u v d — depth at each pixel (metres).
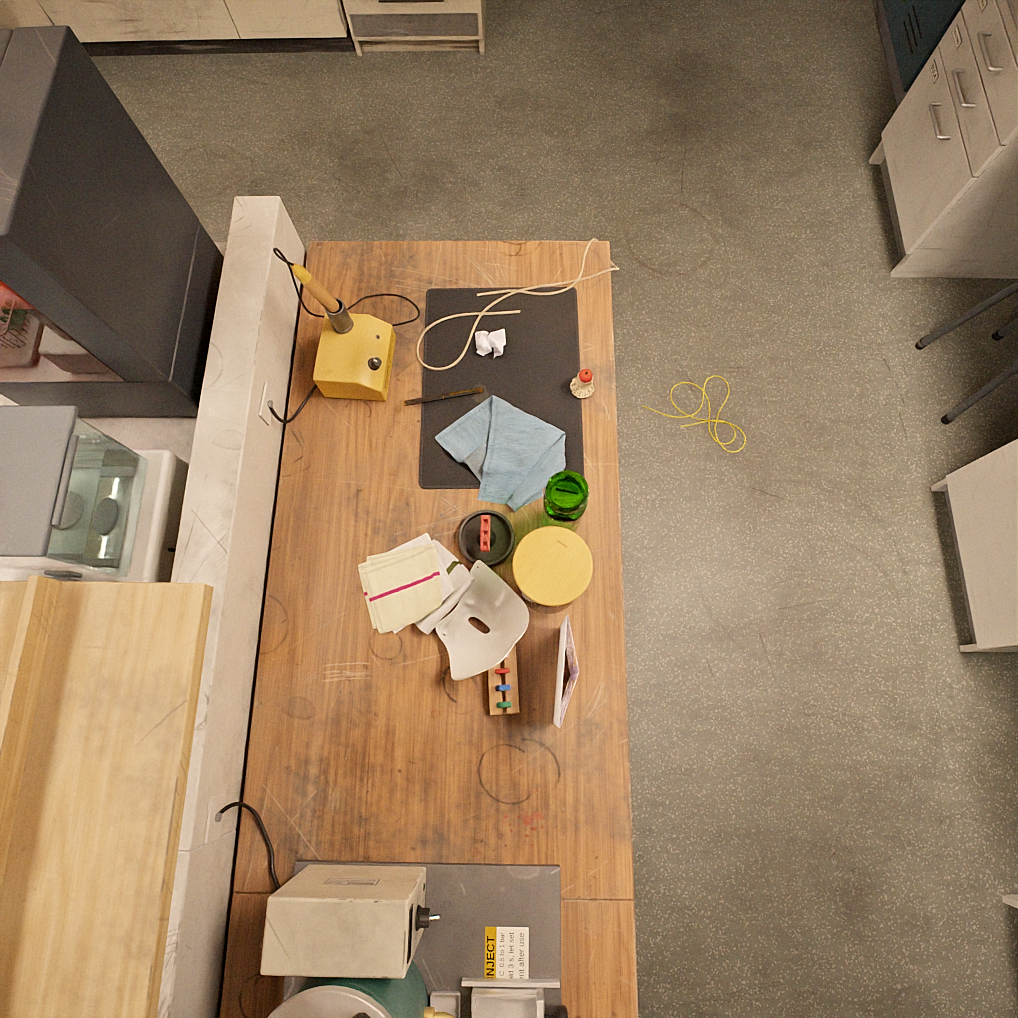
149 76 2.582
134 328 0.923
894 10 2.469
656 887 1.732
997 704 1.855
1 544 0.804
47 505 0.818
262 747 1.003
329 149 2.460
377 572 1.071
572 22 2.636
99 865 0.582
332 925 0.779
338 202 2.388
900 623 1.925
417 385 1.178
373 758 0.997
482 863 0.951
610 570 1.077
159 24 2.433
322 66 2.583
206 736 0.891
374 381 1.120
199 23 2.431
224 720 0.947
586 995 0.903
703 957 1.684
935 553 1.985
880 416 2.118
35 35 0.770
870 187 2.382
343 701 1.022
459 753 0.998
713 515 2.028
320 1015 0.715
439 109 2.510
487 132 2.474
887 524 2.013
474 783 0.985
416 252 1.260
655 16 2.642
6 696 0.591
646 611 1.945
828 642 1.912
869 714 1.852
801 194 2.376
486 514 1.098
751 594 1.956
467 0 2.358
